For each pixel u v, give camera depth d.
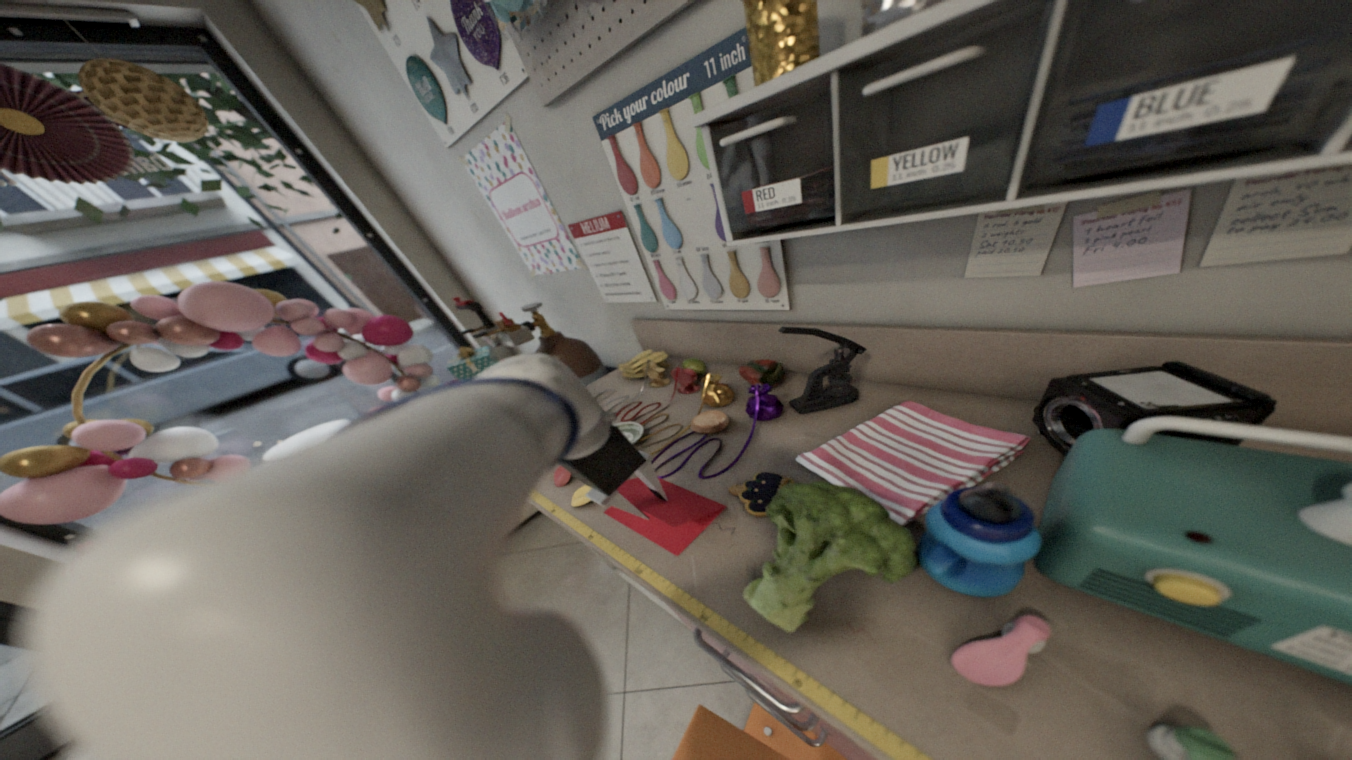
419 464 0.105
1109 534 0.263
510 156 0.879
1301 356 0.369
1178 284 0.398
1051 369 0.507
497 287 1.462
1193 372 0.384
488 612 0.101
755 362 0.749
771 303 0.722
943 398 0.604
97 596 0.062
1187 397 0.363
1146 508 0.267
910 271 0.544
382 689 0.072
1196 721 0.246
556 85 0.655
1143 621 0.297
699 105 0.544
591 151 0.731
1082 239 0.415
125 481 1.132
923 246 0.512
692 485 0.559
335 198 1.383
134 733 0.061
